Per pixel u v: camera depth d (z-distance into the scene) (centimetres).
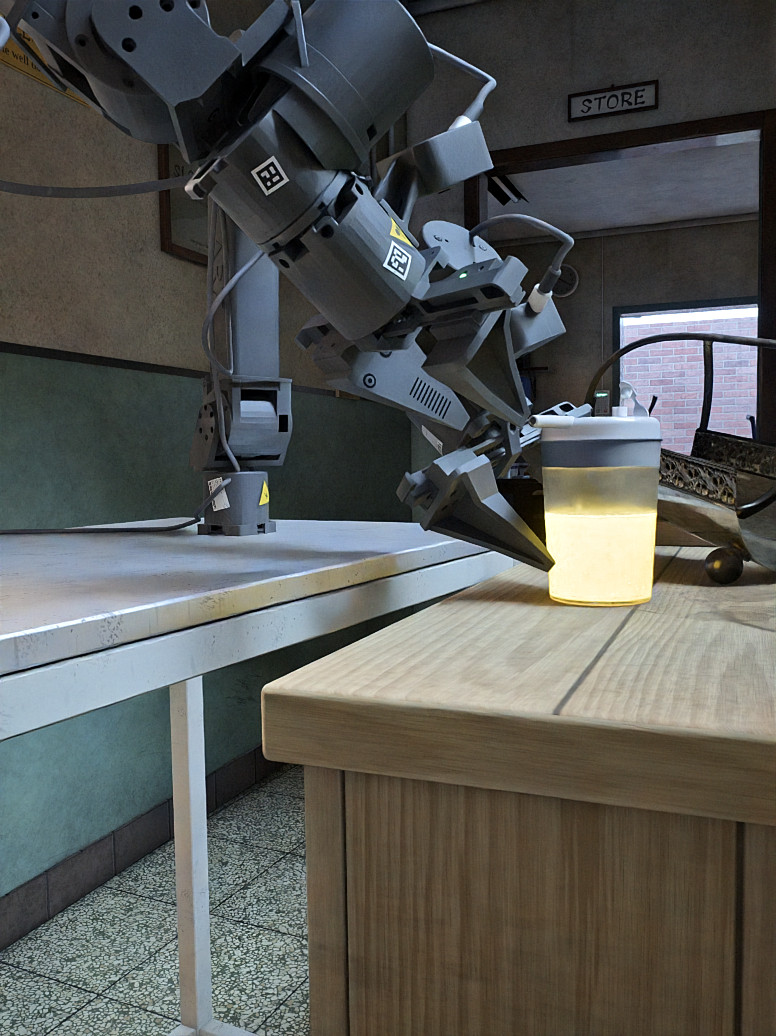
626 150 327.9
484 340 45.6
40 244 174.7
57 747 180.4
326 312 44.2
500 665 38.7
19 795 171.2
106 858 193.6
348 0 38.9
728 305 677.4
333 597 57.8
